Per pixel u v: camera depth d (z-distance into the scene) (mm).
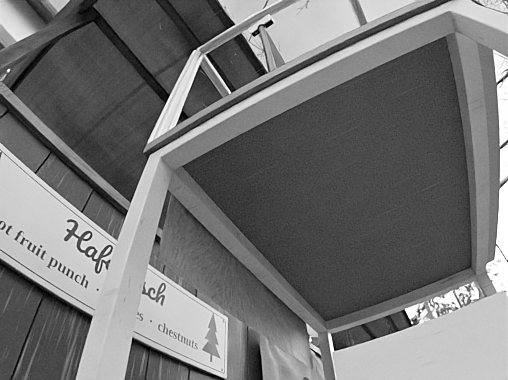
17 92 1837
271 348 1155
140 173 2355
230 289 649
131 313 327
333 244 741
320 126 533
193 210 603
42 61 1756
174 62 1839
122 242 390
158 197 470
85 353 279
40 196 611
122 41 1773
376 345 399
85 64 1816
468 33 352
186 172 583
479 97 455
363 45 416
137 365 655
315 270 808
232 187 615
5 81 1705
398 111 514
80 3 1596
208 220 622
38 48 1124
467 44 397
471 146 528
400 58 451
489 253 790
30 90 1844
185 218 609
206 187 613
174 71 1893
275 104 466
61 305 563
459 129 537
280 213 666
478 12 324
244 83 1890
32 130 664
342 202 652
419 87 483
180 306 867
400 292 917
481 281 808
